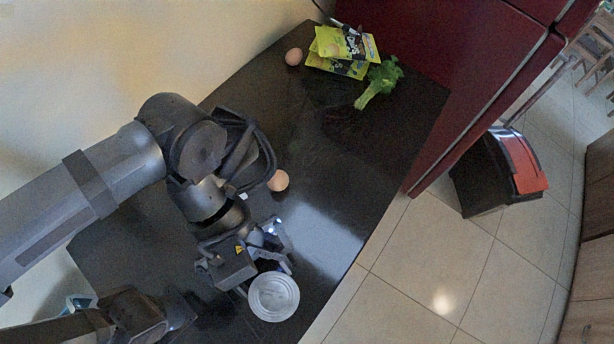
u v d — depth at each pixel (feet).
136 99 1.497
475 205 4.263
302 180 1.805
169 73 1.621
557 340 3.659
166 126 0.619
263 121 1.996
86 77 1.105
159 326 0.980
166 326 1.067
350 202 1.757
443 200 4.874
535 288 4.148
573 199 5.078
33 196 0.391
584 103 6.808
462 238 4.560
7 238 0.318
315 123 2.013
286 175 1.689
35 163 1.043
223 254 0.822
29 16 0.682
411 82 2.287
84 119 1.223
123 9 1.068
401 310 3.982
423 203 4.825
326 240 1.639
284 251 1.216
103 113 1.324
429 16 2.065
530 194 3.346
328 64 2.170
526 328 3.812
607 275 3.233
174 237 1.577
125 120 1.505
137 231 1.569
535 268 4.326
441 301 4.055
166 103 0.658
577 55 8.308
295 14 2.428
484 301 4.054
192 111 0.664
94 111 1.260
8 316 1.118
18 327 0.465
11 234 0.326
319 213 1.712
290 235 1.640
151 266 1.482
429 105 2.180
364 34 2.057
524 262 4.379
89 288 1.876
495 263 4.364
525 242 4.563
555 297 4.057
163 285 1.441
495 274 4.272
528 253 4.462
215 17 1.657
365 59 1.981
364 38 2.019
